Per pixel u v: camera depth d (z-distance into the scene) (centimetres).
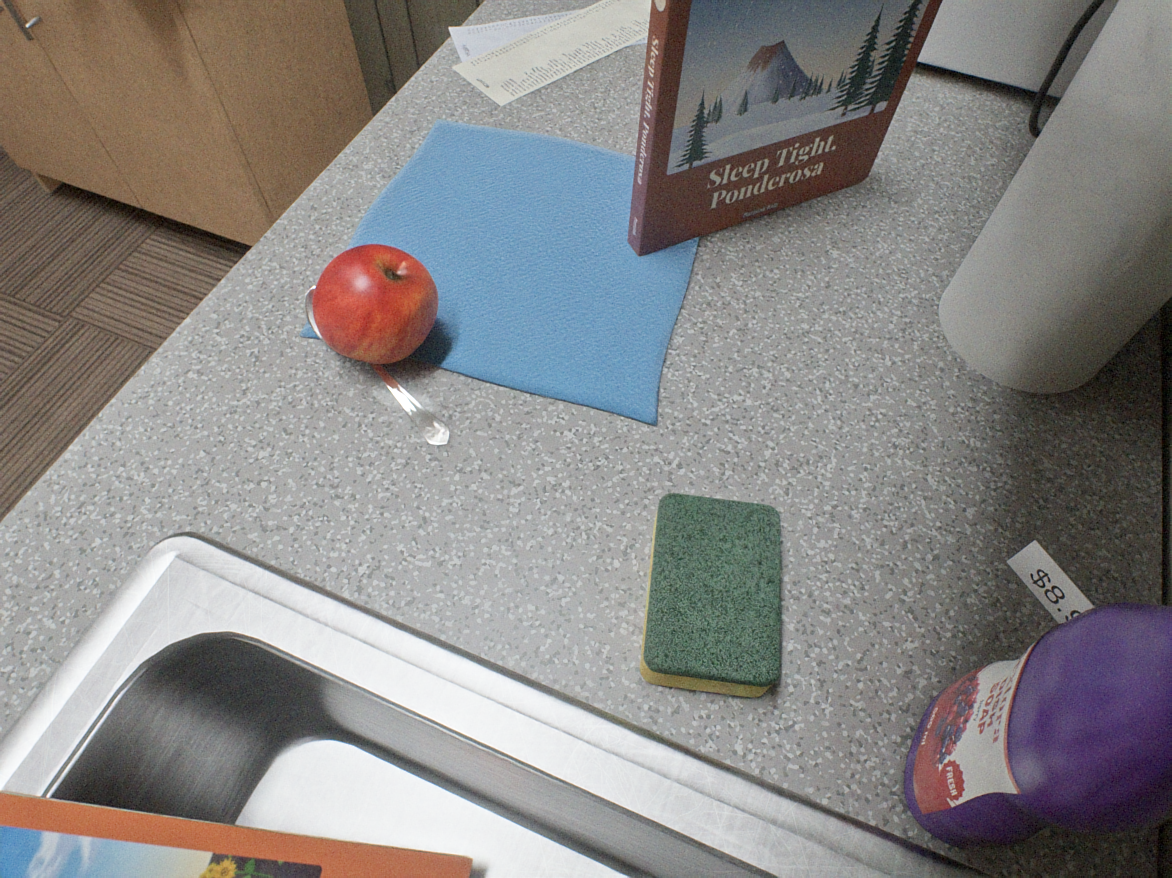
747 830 33.4
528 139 58.8
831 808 34.1
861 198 56.6
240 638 37.8
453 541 40.9
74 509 41.3
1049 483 43.6
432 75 63.7
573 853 47.8
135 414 44.8
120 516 41.2
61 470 42.6
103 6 121.9
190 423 44.5
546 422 45.1
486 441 44.3
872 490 43.1
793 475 43.5
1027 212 40.1
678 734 35.8
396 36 155.7
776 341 48.9
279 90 145.1
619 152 58.2
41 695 35.6
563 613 38.9
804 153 51.4
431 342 47.8
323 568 39.9
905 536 41.6
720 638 35.1
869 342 49.0
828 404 46.3
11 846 32.0
